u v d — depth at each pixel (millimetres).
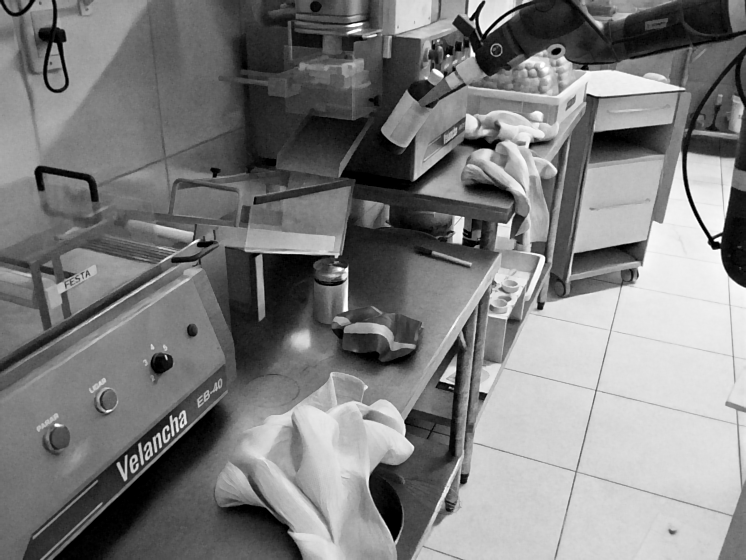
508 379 2480
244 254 1552
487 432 2214
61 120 1253
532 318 2877
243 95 1769
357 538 916
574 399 2383
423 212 2477
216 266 1078
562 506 1936
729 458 2132
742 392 1354
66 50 1232
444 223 2571
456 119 1866
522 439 2188
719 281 3232
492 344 2157
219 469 937
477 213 1604
